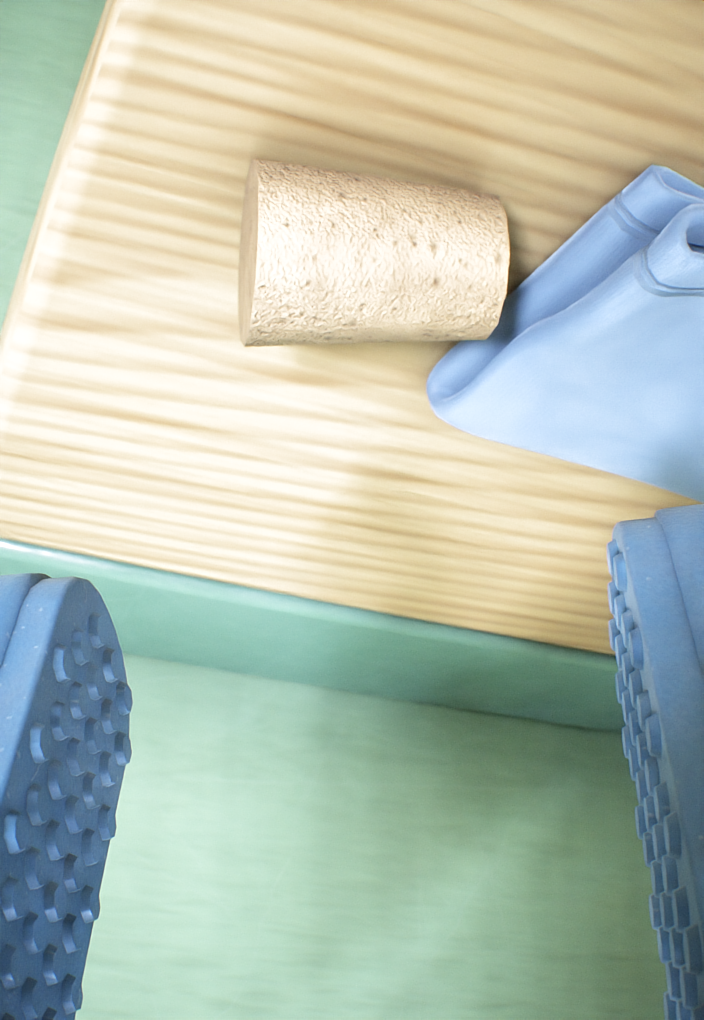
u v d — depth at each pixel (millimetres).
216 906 280
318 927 287
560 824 327
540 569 259
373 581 265
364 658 300
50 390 205
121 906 271
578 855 325
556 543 250
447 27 141
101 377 202
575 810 331
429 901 302
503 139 156
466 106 151
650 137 155
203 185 164
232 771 298
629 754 94
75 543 251
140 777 288
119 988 262
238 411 210
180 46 143
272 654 298
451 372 195
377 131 155
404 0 137
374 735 319
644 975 314
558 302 176
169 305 186
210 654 299
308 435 217
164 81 148
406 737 322
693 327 173
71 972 88
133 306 186
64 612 97
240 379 202
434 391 198
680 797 72
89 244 174
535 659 300
